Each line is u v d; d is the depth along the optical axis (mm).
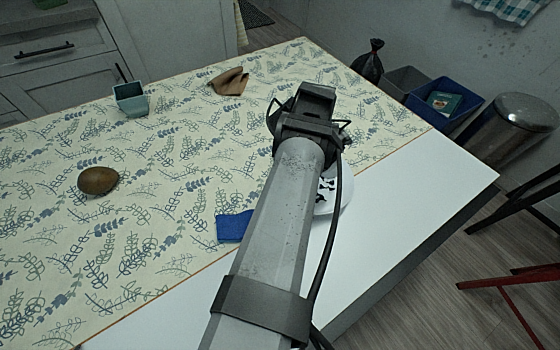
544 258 1336
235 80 899
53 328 468
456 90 1560
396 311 1161
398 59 1841
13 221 587
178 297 506
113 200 629
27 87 994
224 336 123
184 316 487
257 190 662
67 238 568
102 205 620
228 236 557
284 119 260
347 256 568
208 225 599
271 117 432
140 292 509
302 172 219
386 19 1787
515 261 1320
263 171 699
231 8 1201
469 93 1506
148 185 658
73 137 747
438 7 1482
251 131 789
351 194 612
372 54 1778
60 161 694
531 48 1222
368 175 705
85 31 970
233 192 655
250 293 137
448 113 1544
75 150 718
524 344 1103
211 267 543
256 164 713
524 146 1228
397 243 591
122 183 659
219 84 872
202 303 502
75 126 774
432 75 1681
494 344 1099
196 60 1306
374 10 1836
